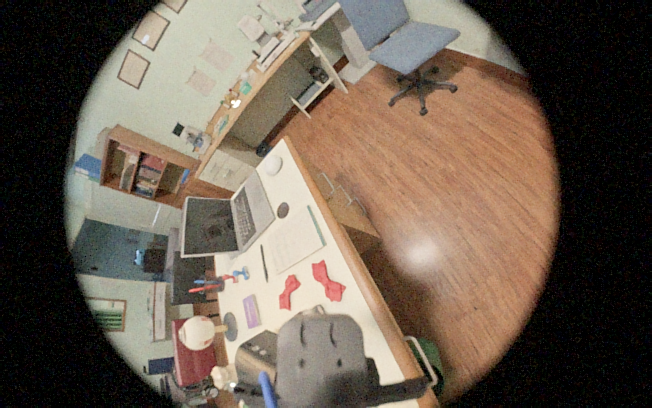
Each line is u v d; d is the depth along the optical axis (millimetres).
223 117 1730
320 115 1824
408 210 977
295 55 1610
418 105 1117
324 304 374
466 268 691
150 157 1612
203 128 1833
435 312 711
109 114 1182
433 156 963
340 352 69
